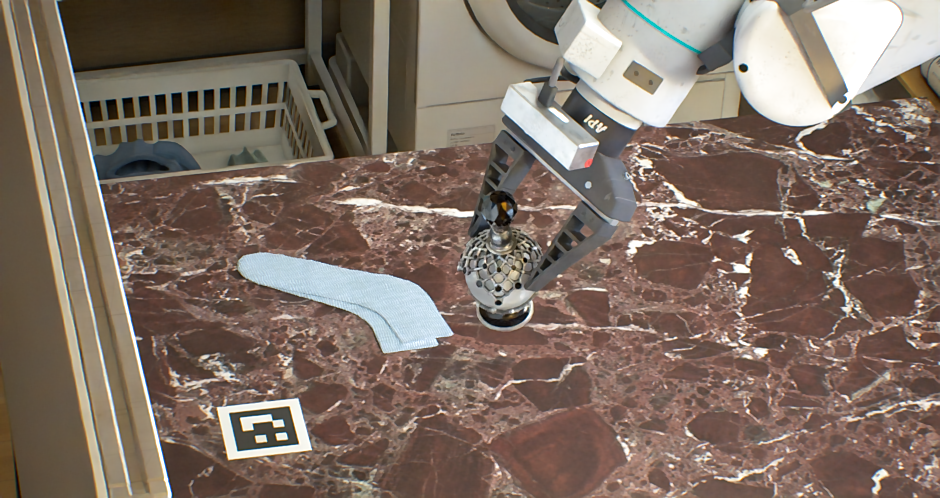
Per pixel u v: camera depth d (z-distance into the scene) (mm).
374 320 2492
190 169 4318
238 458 2304
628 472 2309
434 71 4023
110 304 1286
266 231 2625
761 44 1791
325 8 4606
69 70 1487
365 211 2665
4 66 1601
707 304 2544
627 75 1926
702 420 2380
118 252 2581
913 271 2609
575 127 1929
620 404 2396
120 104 4363
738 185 2739
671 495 2283
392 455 2317
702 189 2729
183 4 4516
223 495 2258
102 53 4526
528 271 2004
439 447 2329
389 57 4203
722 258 2616
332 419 2359
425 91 4041
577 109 1963
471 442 2338
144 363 2421
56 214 1355
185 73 4371
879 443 2361
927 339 2507
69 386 1274
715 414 2389
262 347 2451
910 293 2575
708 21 1917
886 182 2756
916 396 2426
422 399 2390
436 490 2276
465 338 2477
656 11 1913
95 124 4367
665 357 2464
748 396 2415
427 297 2529
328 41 4649
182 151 4323
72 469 1335
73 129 1431
